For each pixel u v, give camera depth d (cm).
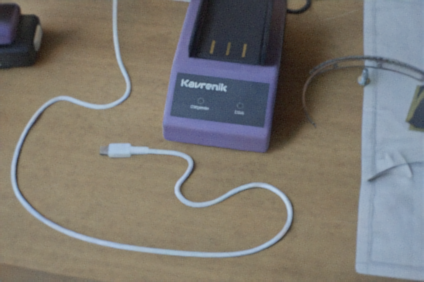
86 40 73.3
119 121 66.5
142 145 64.7
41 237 58.5
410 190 61.7
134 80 69.8
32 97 68.3
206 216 60.0
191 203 60.4
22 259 57.1
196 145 64.8
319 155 64.2
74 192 61.4
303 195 61.4
